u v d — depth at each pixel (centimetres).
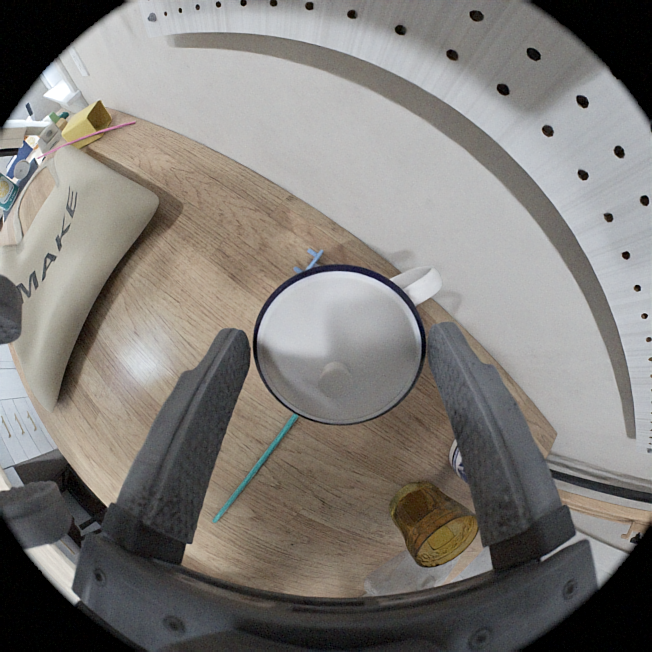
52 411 17.0
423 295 12.4
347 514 24.0
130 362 22.5
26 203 19.3
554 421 28.6
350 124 13.9
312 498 23.8
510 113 5.5
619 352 10.1
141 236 24.2
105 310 22.5
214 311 24.7
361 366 10.2
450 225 17.1
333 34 5.9
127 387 22.1
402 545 24.2
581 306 11.9
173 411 6.7
